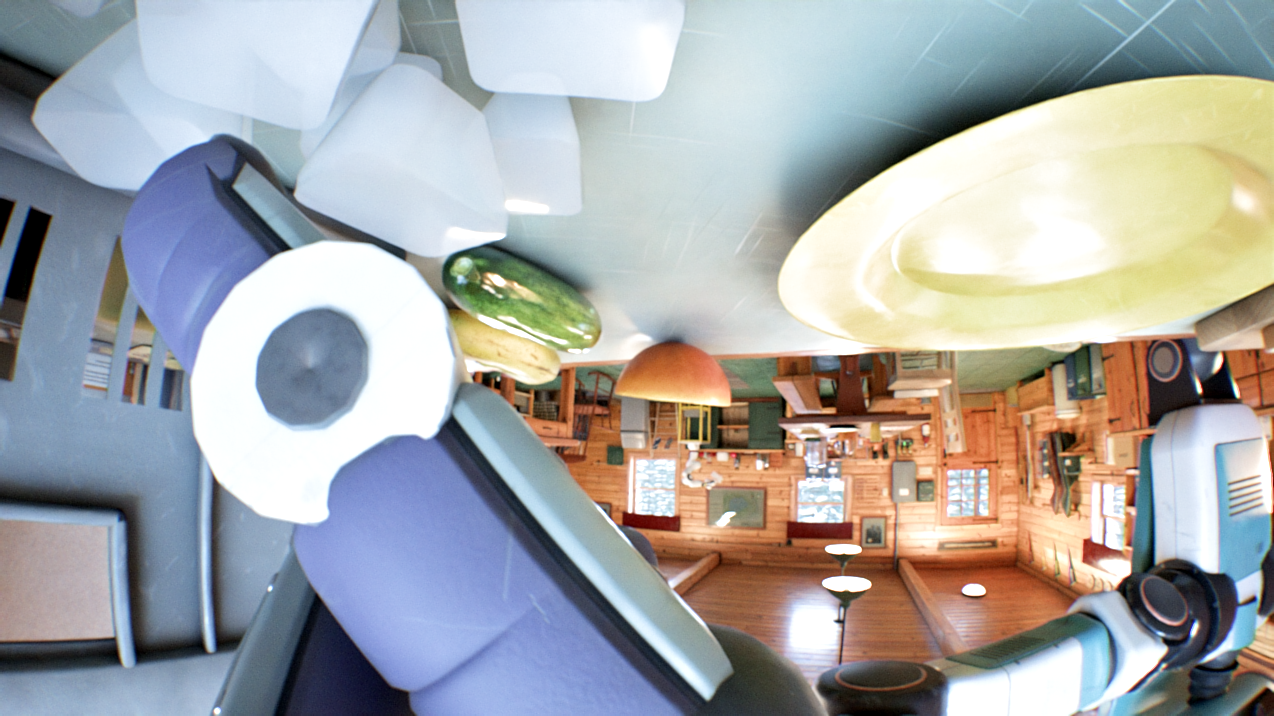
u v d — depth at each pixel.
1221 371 0.354
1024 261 0.155
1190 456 0.312
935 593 5.015
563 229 0.170
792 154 0.119
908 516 6.607
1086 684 0.247
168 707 0.073
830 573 6.577
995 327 0.204
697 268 0.202
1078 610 0.313
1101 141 0.067
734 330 0.297
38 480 0.060
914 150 0.109
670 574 6.781
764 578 6.478
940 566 6.230
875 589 5.515
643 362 0.305
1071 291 0.173
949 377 2.918
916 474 6.682
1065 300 0.177
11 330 0.101
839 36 0.077
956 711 0.245
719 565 7.401
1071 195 0.106
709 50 0.085
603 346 0.354
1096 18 0.053
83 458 0.072
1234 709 0.197
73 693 0.052
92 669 0.058
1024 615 3.720
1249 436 0.294
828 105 0.098
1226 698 0.218
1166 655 0.237
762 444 7.319
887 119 0.099
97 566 0.289
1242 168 0.061
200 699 0.082
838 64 0.085
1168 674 0.322
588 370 5.647
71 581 0.258
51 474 0.063
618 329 0.305
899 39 0.075
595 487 8.764
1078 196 0.106
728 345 0.337
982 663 0.269
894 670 0.269
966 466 6.382
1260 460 0.284
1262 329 0.139
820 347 0.331
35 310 0.061
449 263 0.163
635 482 8.587
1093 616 0.291
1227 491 0.279
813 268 0.146
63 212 0.066
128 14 0.052
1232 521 0.270
